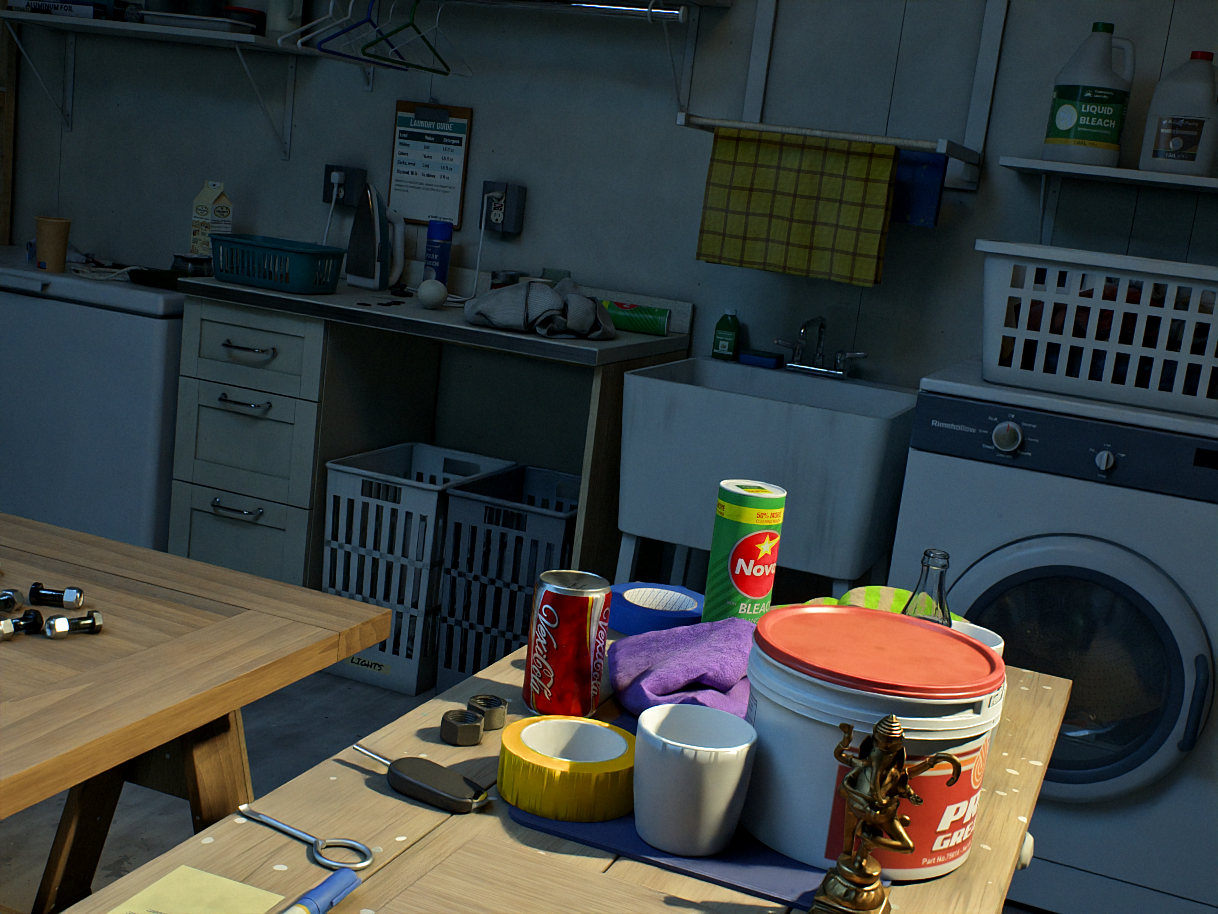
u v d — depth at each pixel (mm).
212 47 4079
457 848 995
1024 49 3278
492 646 3453
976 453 2652
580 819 1048
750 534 1411
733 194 3168
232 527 3558
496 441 3902
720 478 3020
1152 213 3221
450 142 3825
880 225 3064
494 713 1205
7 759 1195
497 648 3348
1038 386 2667
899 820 940
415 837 1004
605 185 3693
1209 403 2561
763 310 3580
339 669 3524
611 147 3674
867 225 3071
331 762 1108
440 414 3955
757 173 3144
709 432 3010
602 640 1249
